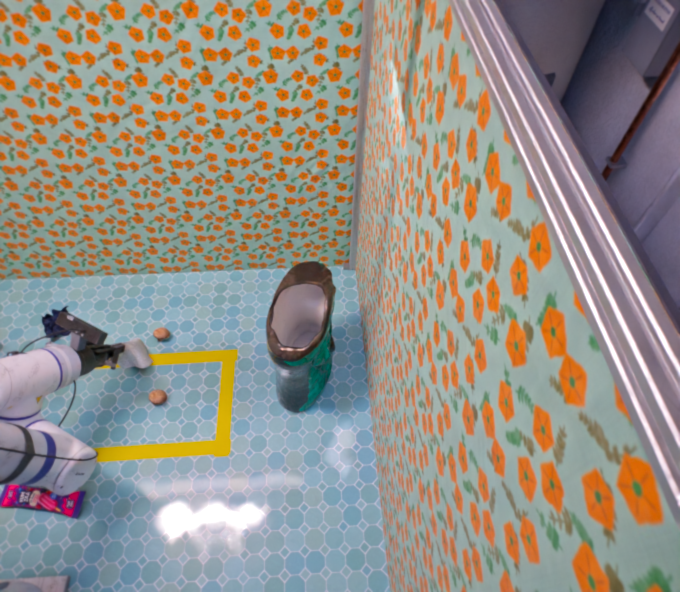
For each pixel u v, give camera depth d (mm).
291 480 1181
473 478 433
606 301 192
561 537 276
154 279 1546
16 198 1270
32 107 1061
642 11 1191
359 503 1150
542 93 273
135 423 1266
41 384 980
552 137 253
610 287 193
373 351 1163
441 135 490
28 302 1493
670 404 164
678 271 1180
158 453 1220
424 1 534
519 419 328
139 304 1488
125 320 1454
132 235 1408
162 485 1174
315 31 959
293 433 1250
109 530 1116
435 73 502
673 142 1119
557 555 282
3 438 779
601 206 220
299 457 1214
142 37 951
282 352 1044
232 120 1114
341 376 1346
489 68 312
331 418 1274
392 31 734
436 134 508
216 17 928
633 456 209
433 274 547
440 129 492
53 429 983
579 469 254
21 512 1139
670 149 1129
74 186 1248
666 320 184
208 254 1495
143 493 1164
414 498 718
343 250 1515
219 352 1390
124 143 1149
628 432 212
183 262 1520
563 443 269
